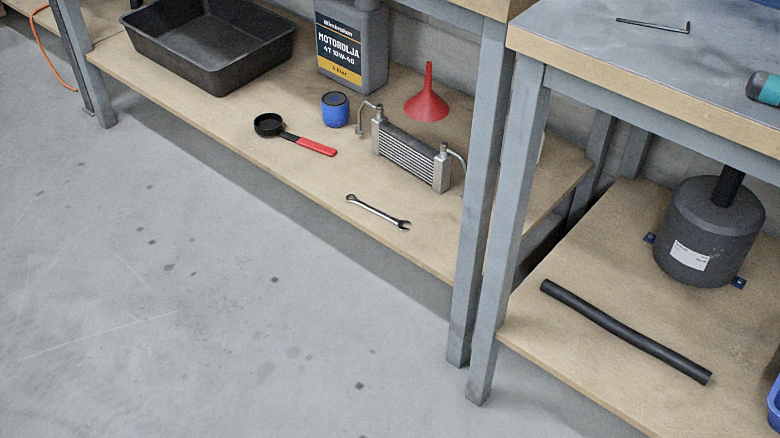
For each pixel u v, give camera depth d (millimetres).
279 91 1901
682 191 1383
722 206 1350
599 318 1346
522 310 1386
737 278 1445
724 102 785
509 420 1506
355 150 1729
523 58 944
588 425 1500
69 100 2304
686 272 1406
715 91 800
